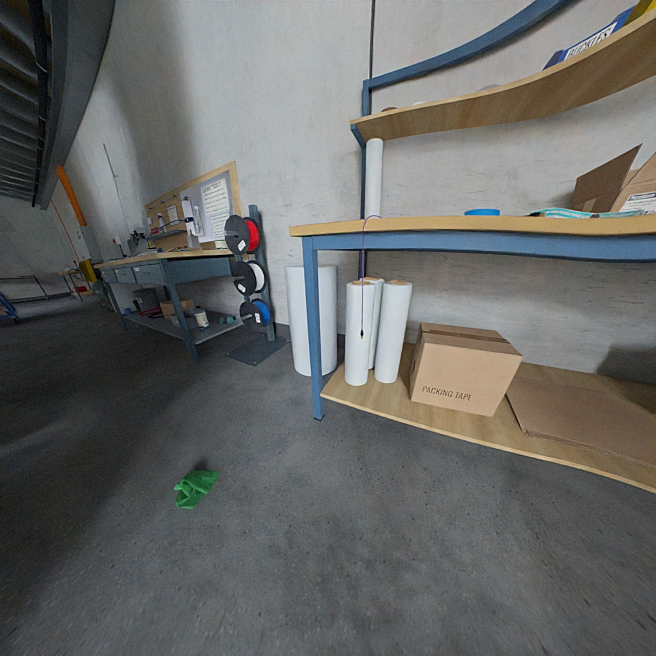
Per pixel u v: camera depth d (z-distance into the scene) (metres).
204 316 1.599
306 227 0.550
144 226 2.319
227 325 1.771
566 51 0.472
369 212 0.984
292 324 1.185
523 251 0.374
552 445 0.536
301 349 1.216
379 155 0.865
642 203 0.462
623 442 0.496
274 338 1.835
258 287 1.463
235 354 1.575
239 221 1.214
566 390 0.747
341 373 0.998
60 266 5.567
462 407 0.714
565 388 0.760
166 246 2.261
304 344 1.189
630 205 0.471
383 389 0.871
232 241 1.310
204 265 1.406
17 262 4.771
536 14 0.558
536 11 0.557
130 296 2.903
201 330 1.620
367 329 0.773
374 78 0.807
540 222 0.319
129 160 1.979
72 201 3.350
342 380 0.943
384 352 0.841
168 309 1.923
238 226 1.234
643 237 0.277
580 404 0.660
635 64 0.487
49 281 5.385
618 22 0.441
